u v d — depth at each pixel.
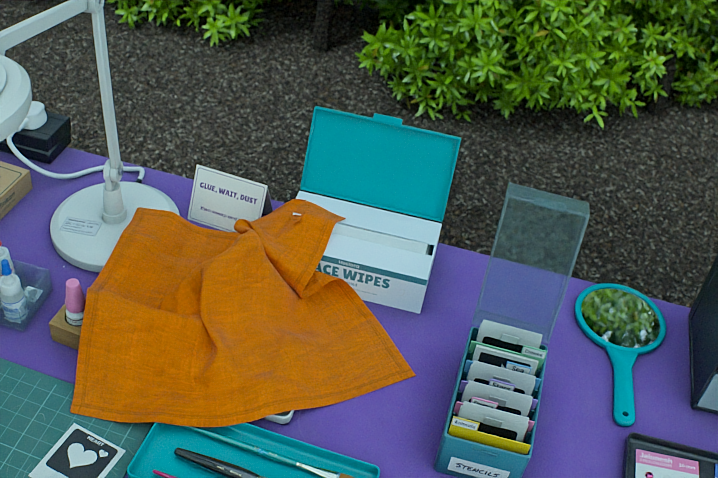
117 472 0.788
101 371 0.853
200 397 0.857
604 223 2.415
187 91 2.732
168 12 3.067
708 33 2.921
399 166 1.053
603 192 2.537
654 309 1.042
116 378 0.853
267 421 0.862
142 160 2.418
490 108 2.848
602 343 0.986
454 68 2.578
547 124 2.812
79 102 2.624
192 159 2.445
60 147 1.170
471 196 2.446
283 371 0.880
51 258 1.011
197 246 1.056
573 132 2.792
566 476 0.842
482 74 2.462
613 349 0.979
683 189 2.603
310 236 0.998
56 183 1.126
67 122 1.171
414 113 2.773
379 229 1.033
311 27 3.177
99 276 0.968
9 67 0.593
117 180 1.003
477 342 0.881
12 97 0.563
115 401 0.844
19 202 1.086
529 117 2.838
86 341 0.857
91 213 1.051
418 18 2.565
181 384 0.865
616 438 0.886
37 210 1.078
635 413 0.916
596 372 0.960
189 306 0.936
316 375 0.902
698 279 2.263
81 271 1.000
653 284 2.227
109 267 0.985
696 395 0.915
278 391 0.859
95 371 0.853
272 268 0.947
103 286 0.955
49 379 0.864
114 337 0.860
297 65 2.935
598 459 0.862
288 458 0.816
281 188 2.387
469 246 2.270
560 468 0.850
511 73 2.488
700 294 1.012
